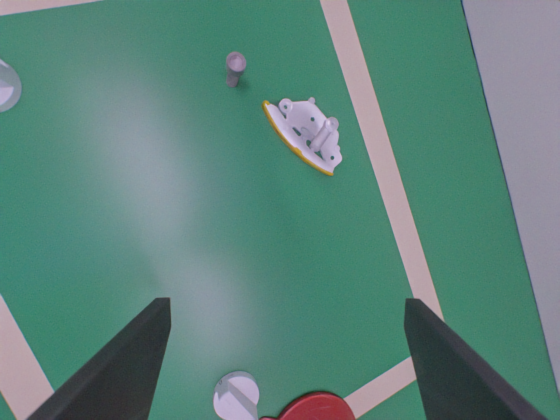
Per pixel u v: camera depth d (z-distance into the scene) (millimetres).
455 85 391
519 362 448
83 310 274
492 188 417
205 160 301
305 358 342
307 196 335
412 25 367
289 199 329
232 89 306
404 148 371
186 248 299
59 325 269
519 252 438
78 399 52
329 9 334
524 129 376
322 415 326
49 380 268
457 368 64
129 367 68
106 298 279
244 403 298
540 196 389
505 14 349
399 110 367
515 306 440
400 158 370
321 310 346
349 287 356
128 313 285
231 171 309
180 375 302
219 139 304
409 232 378
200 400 309
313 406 332
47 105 259
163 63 285
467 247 408
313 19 329
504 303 433
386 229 368
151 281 290
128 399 68
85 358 276
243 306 318
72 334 272
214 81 300
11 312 258
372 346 369
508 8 344
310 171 335
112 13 271
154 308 84
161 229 291
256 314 323
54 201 264
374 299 367
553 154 357
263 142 318
